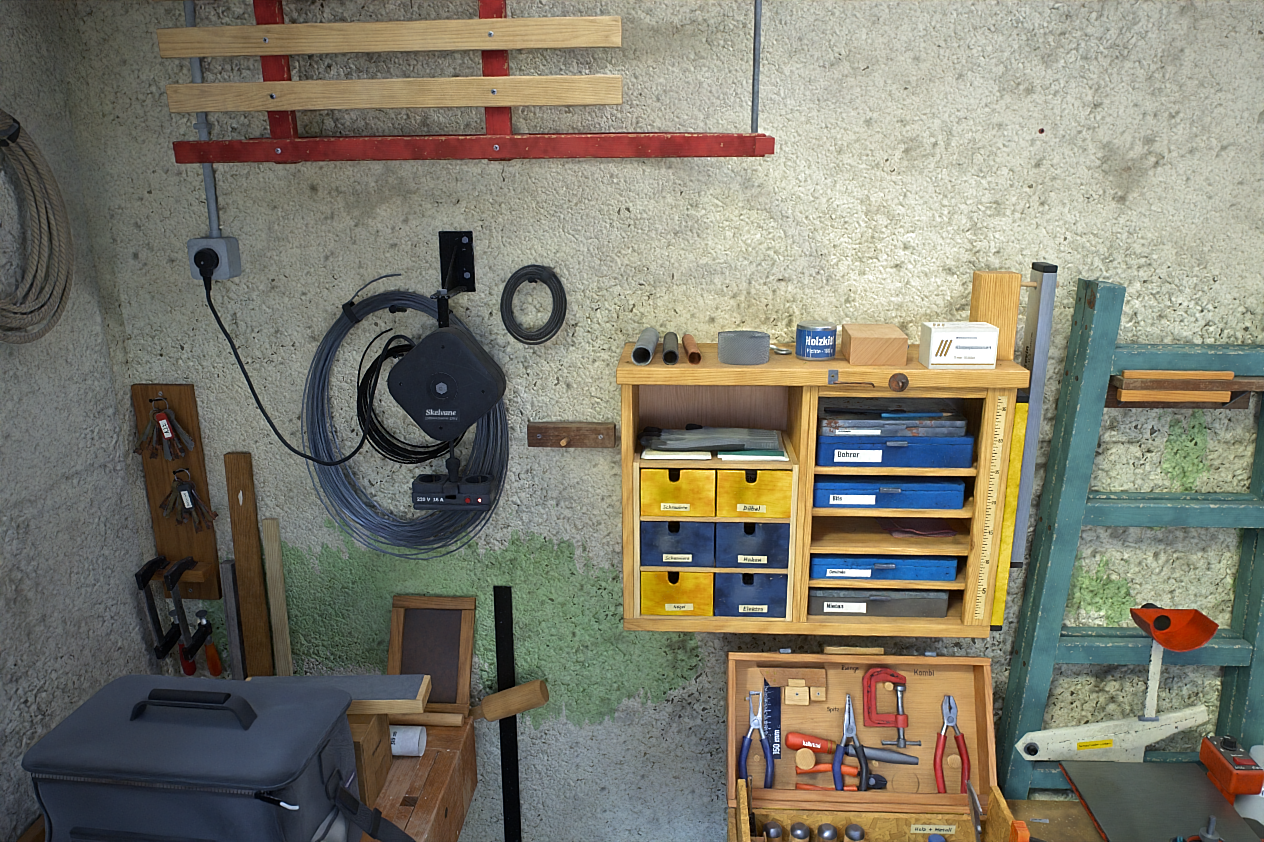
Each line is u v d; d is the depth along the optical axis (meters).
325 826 1.201
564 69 1.443
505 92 1.236
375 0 1.433
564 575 1.680
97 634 1.535
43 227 1.333
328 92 1.250
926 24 1.391
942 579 1.446
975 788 1.459
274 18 1.232
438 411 1.456
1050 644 1.563
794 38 1.409
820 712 1.500
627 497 1.416
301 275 1.559
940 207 1.466
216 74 1.478
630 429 1.386
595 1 1.413
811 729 1.495
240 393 1.625
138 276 1.578
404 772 1.497
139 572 1.602
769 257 1.504
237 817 1.121
